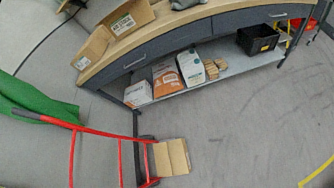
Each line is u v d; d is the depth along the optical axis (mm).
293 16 295
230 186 652
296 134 545
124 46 484
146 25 509
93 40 528
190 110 1130
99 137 733
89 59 563
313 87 555
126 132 1076
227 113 953
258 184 551
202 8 379
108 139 814
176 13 443
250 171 638
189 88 1003
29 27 267
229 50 1006
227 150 809
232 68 904
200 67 779
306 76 637
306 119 527
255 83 939
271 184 491
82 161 517
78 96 656
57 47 513
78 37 725
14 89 177
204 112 1057
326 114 380
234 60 930
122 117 1098
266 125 735
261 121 773
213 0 391
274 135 663
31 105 259
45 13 364
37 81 362
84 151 563
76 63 560
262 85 894
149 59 594
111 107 984
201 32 476
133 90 1085
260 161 635
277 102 755
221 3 350
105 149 743
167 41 506
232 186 644
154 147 927
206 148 895
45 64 420
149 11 469
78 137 561
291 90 708
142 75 1382
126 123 1129
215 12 376
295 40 479
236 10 359
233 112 931
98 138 720
